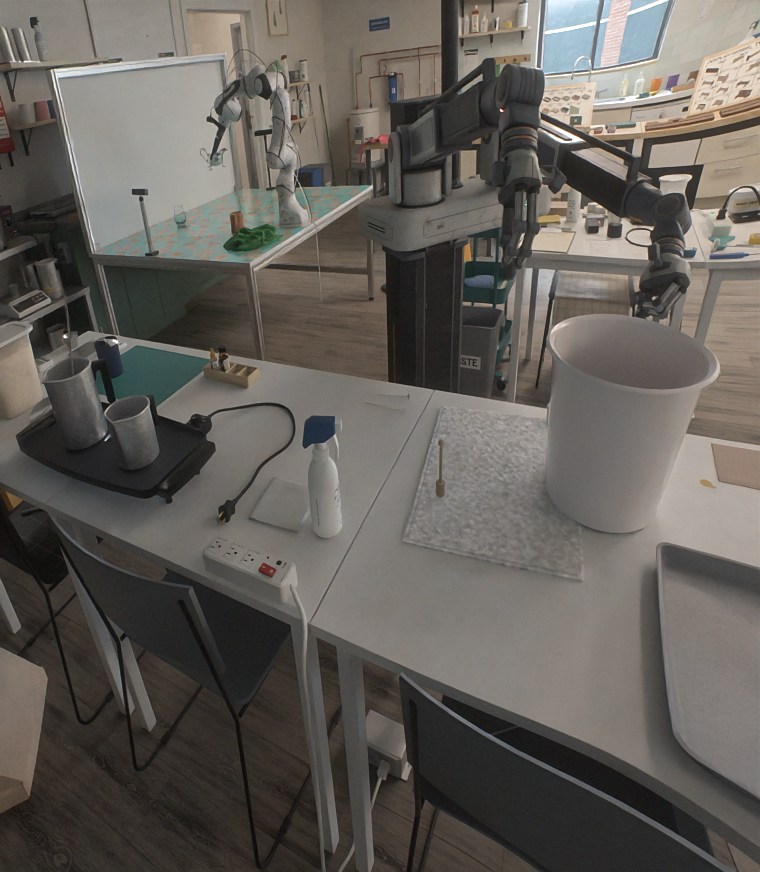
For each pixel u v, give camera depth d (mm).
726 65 3902
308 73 6782
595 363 1045
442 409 1337
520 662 769
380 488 1126
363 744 1016
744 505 959
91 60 3732
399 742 1383
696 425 2429
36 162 3689
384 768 1362
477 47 6119
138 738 1559
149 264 3051
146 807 1396
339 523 1019
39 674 1700
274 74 2923
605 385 817
